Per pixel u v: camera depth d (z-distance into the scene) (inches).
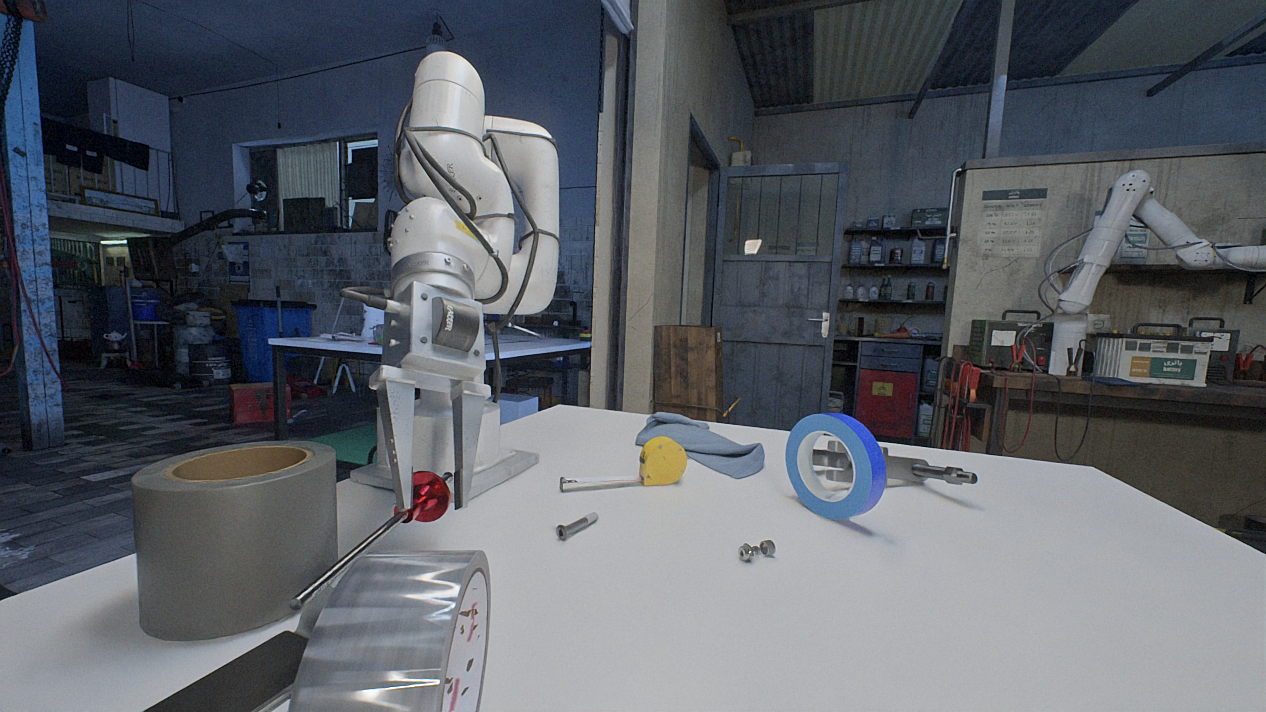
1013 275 83.63
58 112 293.64
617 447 30.97
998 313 84.82
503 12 175.90
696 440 31.75
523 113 184.74
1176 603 15.61
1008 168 82.73
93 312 258.54
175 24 192.56
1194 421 76.58
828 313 122.36
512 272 23.46
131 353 260.84
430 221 17.76
